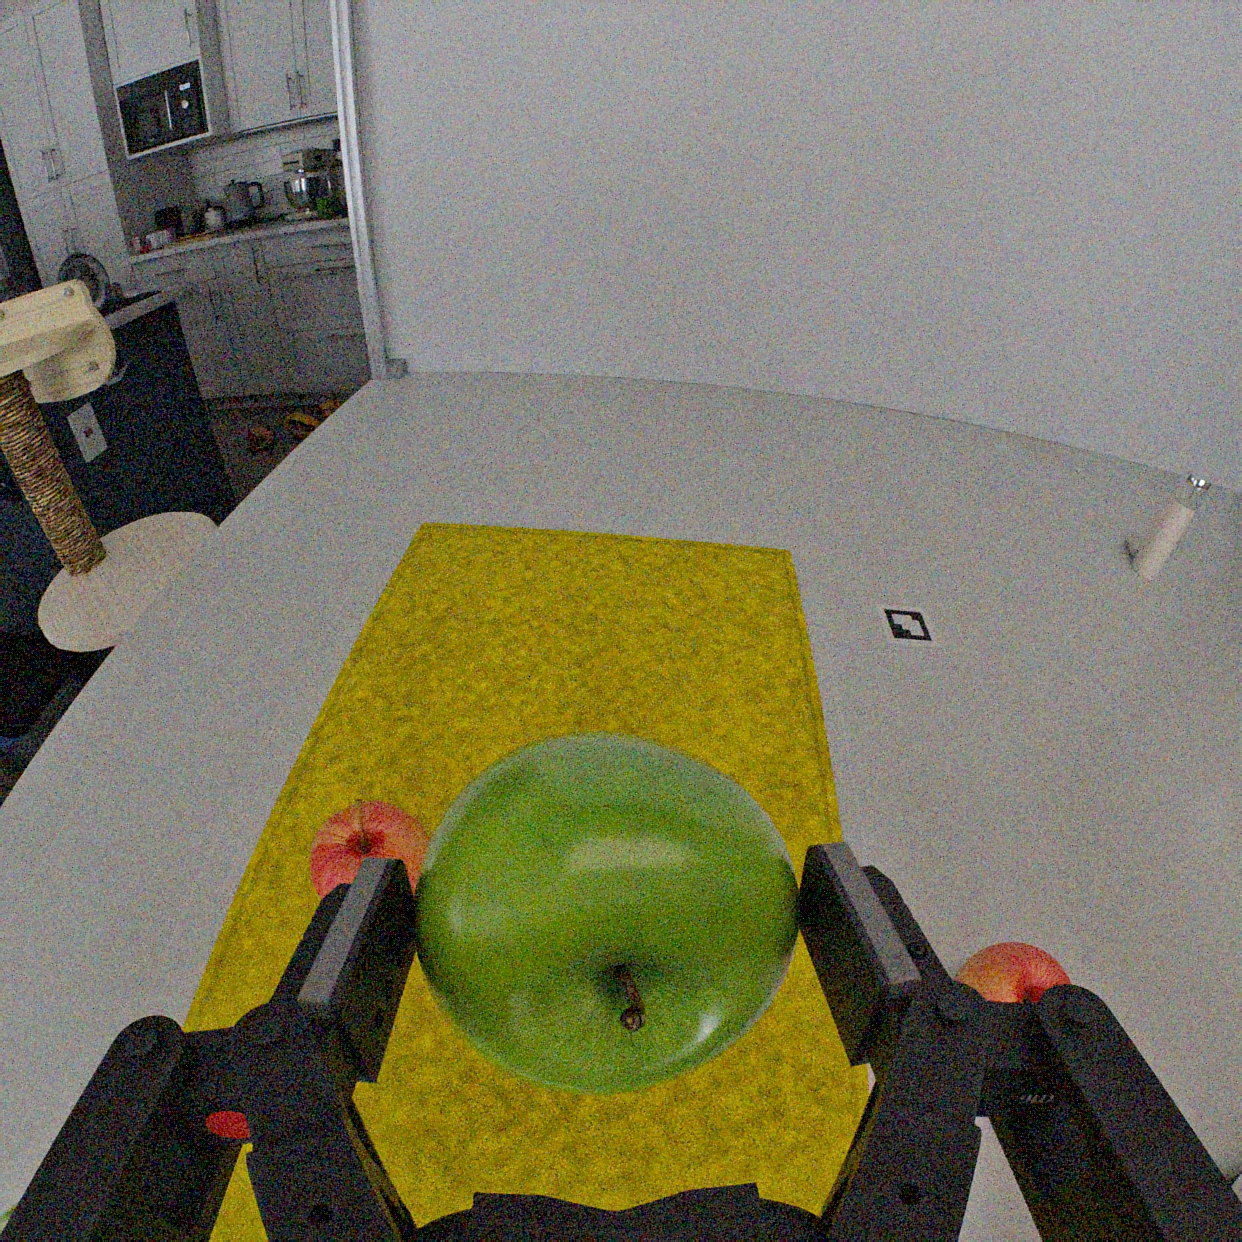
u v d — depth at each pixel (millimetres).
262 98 1847
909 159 667
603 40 602
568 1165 227
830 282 815
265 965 288
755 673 478
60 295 540
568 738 117
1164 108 509
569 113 678
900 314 832
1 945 258
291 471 713
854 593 565
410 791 386
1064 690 476
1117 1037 54
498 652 485
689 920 87
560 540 602
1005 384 878
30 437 543
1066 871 346
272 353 2480
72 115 1580
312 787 381
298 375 2553
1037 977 239
